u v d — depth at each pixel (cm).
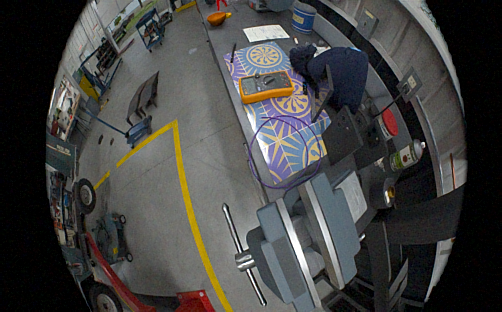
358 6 26.8
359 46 40.3
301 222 22.4
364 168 34.5
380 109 40.7
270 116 39.2
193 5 301.8
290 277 12.0
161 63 186.2
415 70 16.5
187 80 164.6
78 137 125.6
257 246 14.6
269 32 55.2
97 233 72.6
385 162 35.0
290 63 46.9
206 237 107.6
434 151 14.4
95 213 96.5
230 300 88.2
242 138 136.4
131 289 71.6
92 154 131.4
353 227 13.4
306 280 11.8
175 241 104.3
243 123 38.8
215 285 92.9
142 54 214.6
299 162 35.0
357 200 20.3
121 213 106.2
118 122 149.9
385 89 34.4
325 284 90.5
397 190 40.1
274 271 12.3
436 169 13.4
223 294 90.1
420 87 15.2
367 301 33.1
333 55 29.0
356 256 82.6
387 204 24.0
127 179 120.8
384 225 24.1
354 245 12.6
